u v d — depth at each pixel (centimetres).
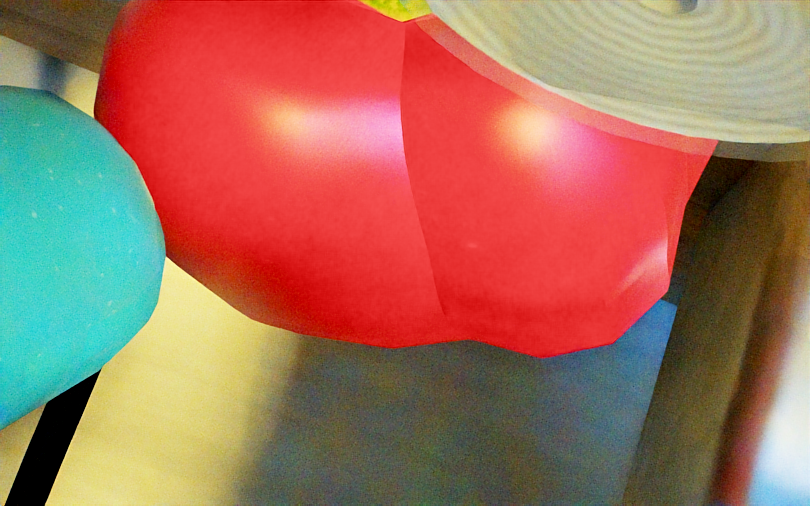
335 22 17.2
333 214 17.4
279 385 35.3
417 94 17.2
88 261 12.2
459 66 17.1
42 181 12.1
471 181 17.3
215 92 16.7
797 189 25.1
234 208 17.3
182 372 34.8
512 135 17.1
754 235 26.3
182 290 35.2
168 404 34.6
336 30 17.2
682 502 24.8
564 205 17.6
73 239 12.1
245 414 35.0
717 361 25.7
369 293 18.8
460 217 17.7
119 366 34.5
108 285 12.5
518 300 18.7
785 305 24.4
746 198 27.9
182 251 18.3
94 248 12.3
